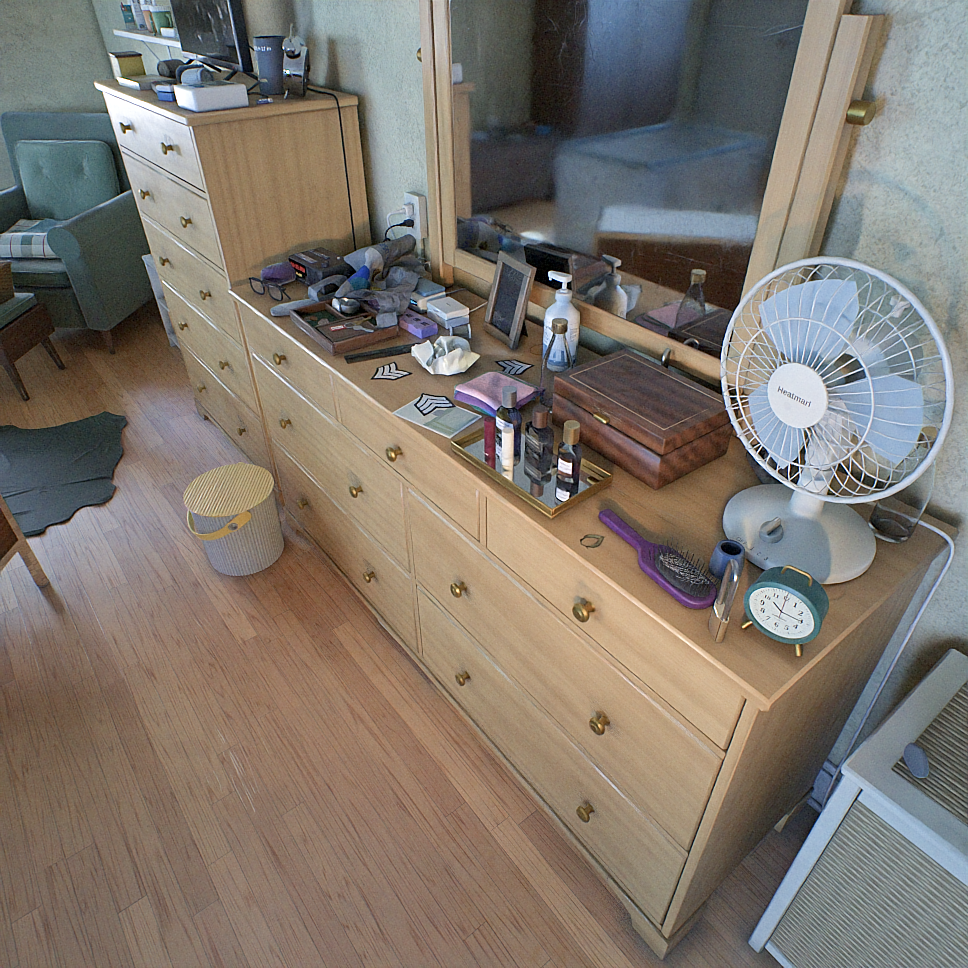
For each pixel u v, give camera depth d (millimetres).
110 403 2976
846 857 1022
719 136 1053
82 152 3356
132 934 1336
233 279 1901
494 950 1309
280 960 1299
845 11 862
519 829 1491
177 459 2631
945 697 1024
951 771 929
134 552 2213
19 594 2068
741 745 876
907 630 1201
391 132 1865
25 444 2714
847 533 967
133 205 3357
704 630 873
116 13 3303
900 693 1262
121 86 2051
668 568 934
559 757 1322
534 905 1370
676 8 1030
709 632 871
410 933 1333
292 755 1637
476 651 1448
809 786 1457
